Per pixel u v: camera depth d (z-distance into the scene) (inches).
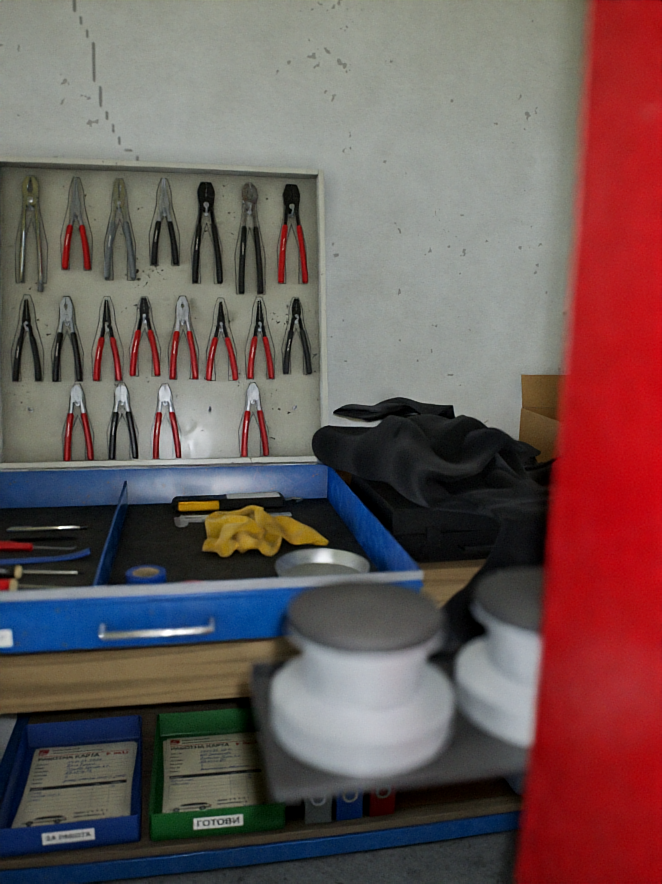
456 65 66.52
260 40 62.84
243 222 64.16
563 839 17.25
